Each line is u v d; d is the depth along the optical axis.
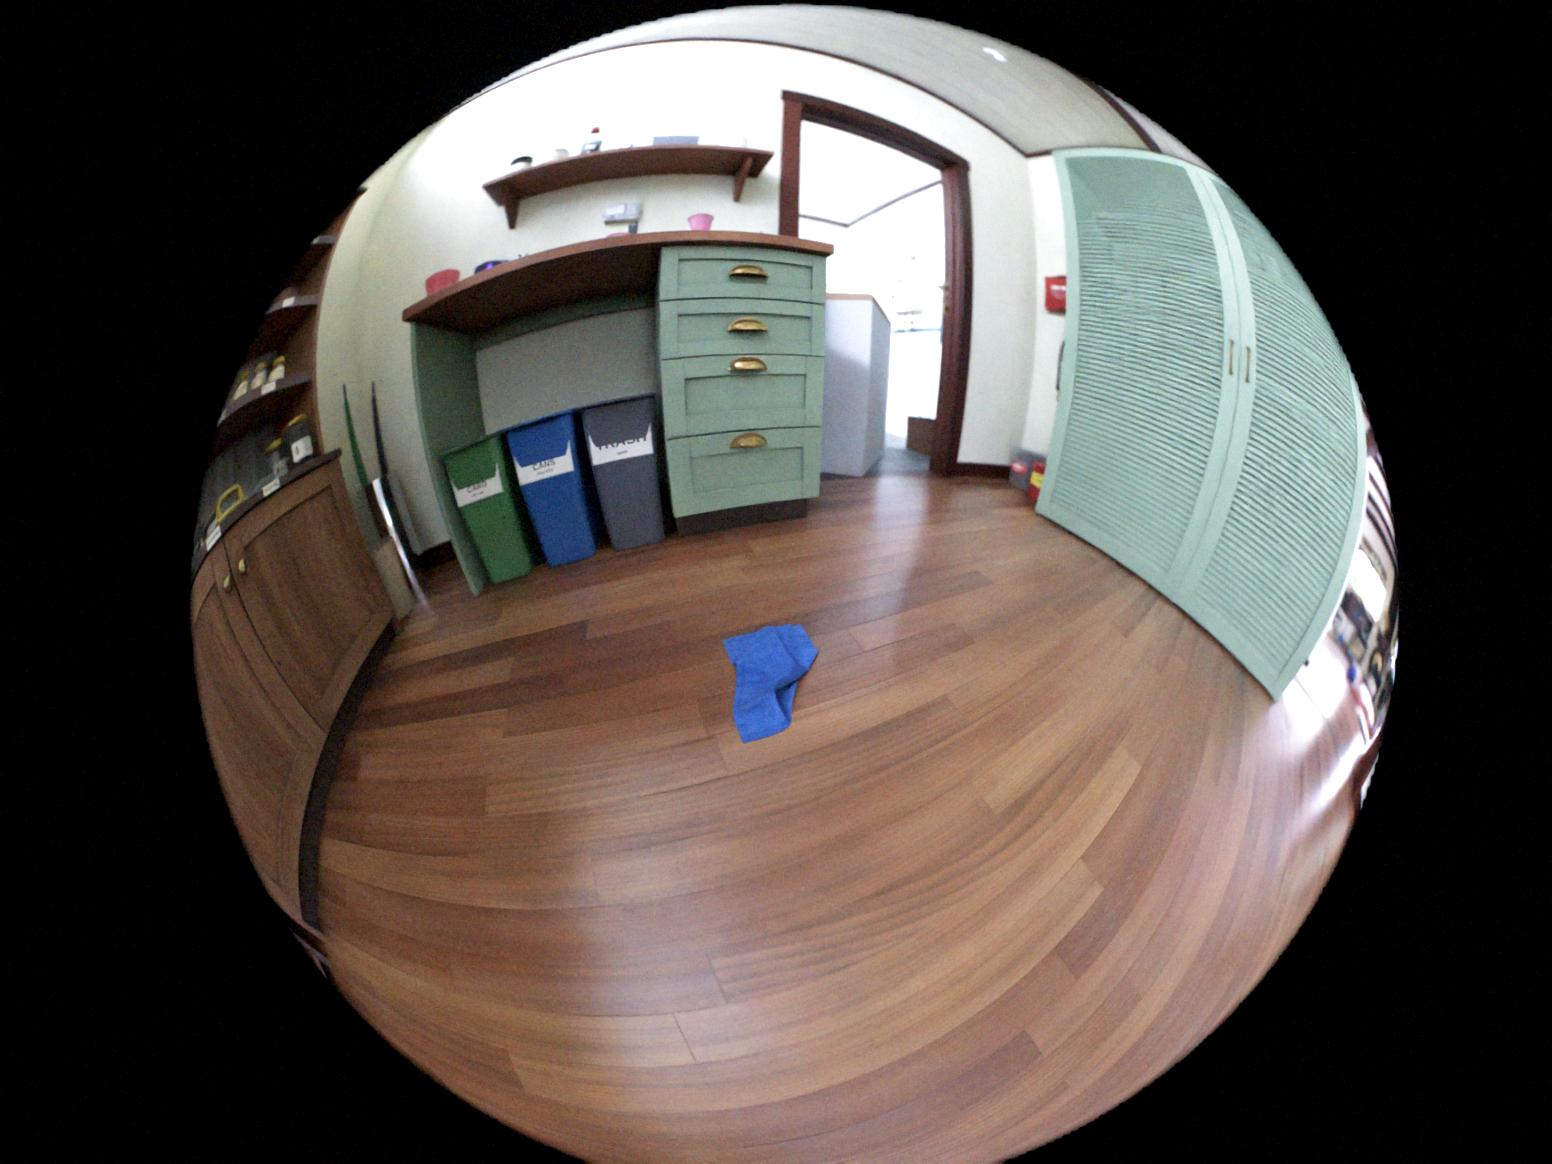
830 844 0.352
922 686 0.566
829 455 1.601
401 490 0.661
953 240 0.947
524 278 0.387
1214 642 0.591
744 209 0.675
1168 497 0.720
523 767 0.387
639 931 0.236
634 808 0.374
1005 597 0.793
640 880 0.292
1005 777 0.407
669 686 0.558
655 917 0.255
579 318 0.737
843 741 0.482
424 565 0.819
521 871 0.254
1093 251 0.477
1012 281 1.118
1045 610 0.749
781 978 0.207
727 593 0.785
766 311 0.667
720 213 0.663
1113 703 0.486
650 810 0.375
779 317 0.694
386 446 0.569
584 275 0.510
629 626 0.682
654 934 0.236
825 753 0.466
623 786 0.398
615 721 0.488
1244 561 0.444
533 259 0.334
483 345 0.603
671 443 0.793
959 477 1.788
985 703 0.527
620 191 0.460
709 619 0.708
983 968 0.186
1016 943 0.201
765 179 0.591
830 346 1.281
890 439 2.735
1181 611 0.749
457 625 0.645
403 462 0.654
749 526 1.089
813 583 0.823
